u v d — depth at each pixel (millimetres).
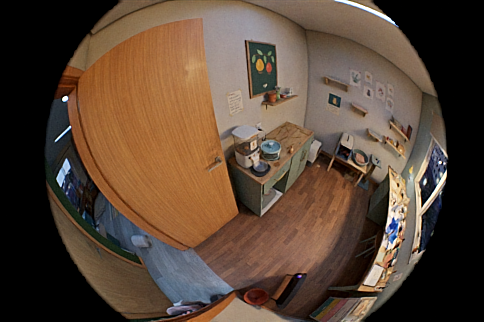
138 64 307
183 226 1031
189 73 554
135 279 362
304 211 1626
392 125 820
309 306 421
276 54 1074
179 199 886
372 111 1193
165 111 570
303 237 1341
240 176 1331
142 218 704
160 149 639
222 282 956
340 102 1640
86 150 219
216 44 664
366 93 1127
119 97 320
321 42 1146
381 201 937
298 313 358
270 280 955
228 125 1148
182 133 707
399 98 478
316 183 1951
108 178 395
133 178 550
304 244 1263
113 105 309
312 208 1637
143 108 465
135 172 553
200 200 1063
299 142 1456
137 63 298
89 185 1436
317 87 1818
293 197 1824
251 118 1318
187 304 331
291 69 1406
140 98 426
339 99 1624
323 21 511
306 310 364
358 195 1589
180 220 974
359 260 712
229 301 463
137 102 422
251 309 449
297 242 1306
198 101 687
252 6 504
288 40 1082
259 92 1204
